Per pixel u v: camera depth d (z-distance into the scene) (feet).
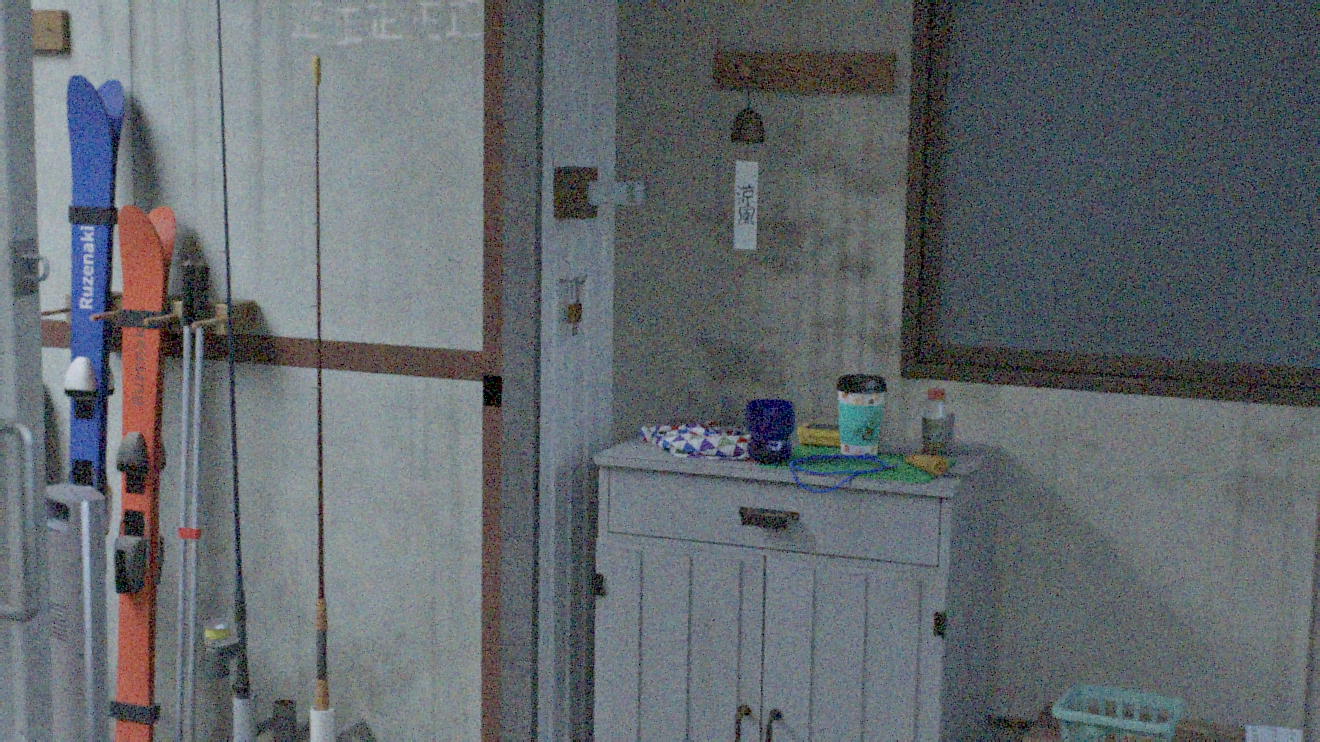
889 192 11.675
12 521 6.877
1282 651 11.212
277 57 12.604
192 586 12.744
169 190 13.033
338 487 12.872
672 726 11.146
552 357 11.625
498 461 11.489
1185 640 11.401
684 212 12.157
